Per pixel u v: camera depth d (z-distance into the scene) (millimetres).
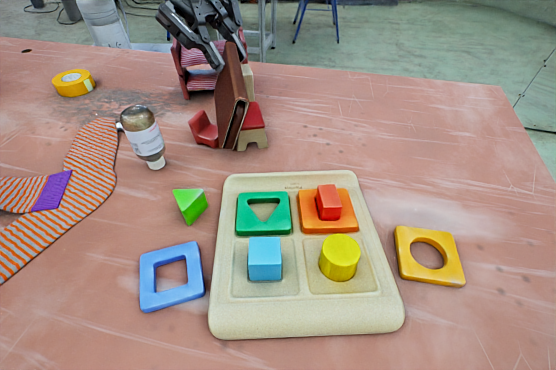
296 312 246
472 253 303
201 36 396
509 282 282
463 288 278
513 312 263
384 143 427
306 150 419
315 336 251
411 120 465
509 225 326
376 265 277
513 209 341
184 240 319
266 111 488
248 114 404
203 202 336
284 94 525
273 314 246
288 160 405
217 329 243
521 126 450
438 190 363
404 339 249
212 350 245
